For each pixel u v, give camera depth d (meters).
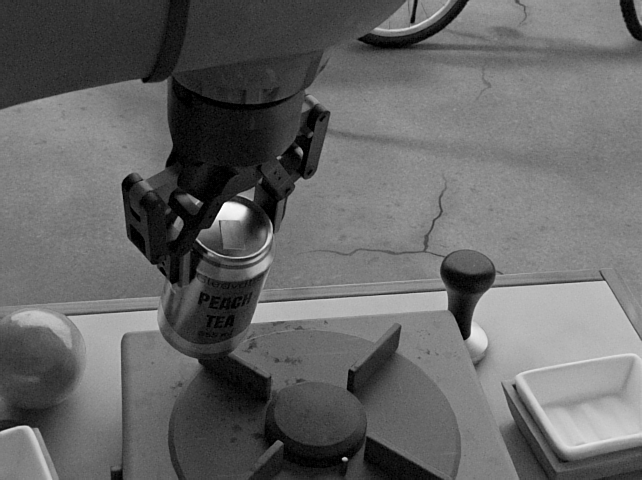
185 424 0.724
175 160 0.581
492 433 0.739
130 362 0.772
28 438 0.746
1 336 0.790
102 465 0.792
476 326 0.924
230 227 0.658
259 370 0.738
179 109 0.546
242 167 0.564
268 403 0.747
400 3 0.441
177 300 0.682
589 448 0.771
